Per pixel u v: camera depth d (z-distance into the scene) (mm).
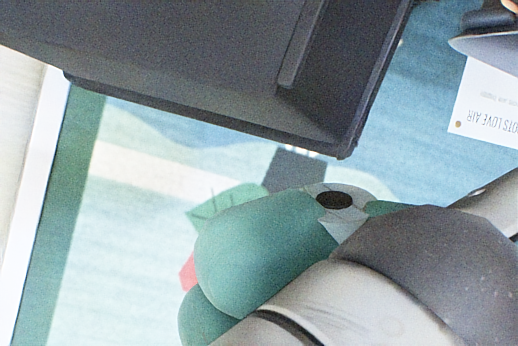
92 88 481
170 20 302
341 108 379
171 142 784
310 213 127
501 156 947
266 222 123
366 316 69
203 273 127
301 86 310
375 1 349
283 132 432
